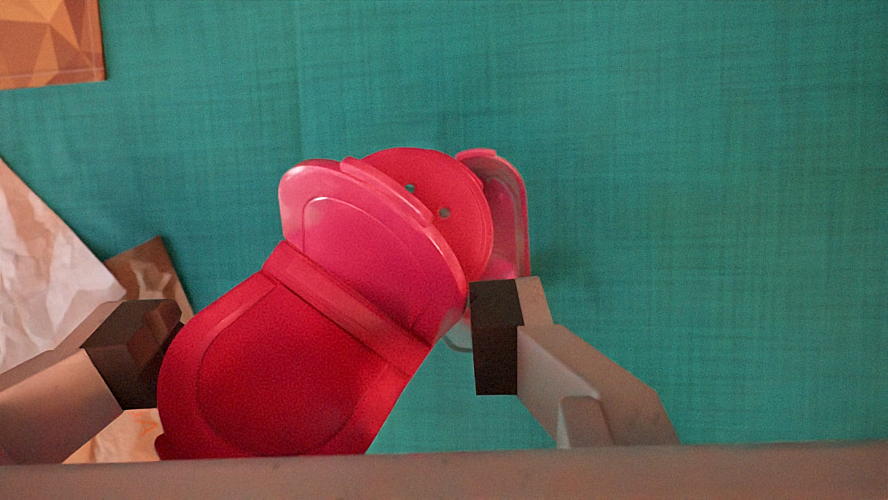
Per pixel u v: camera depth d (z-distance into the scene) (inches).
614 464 1.99
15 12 13.61
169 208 13.48
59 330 14.37
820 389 11.02
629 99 11.10
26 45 13.65
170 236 13.56
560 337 3.12
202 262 13.47
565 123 11.40
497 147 11.73
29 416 3.31
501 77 11.55
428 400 12.71
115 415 3.83
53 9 13.39
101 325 3.75
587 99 11.26
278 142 12.71
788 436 11.24
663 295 11.41
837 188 10.55
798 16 10.35
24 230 14.34
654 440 2.38
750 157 10.79
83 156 13.79
